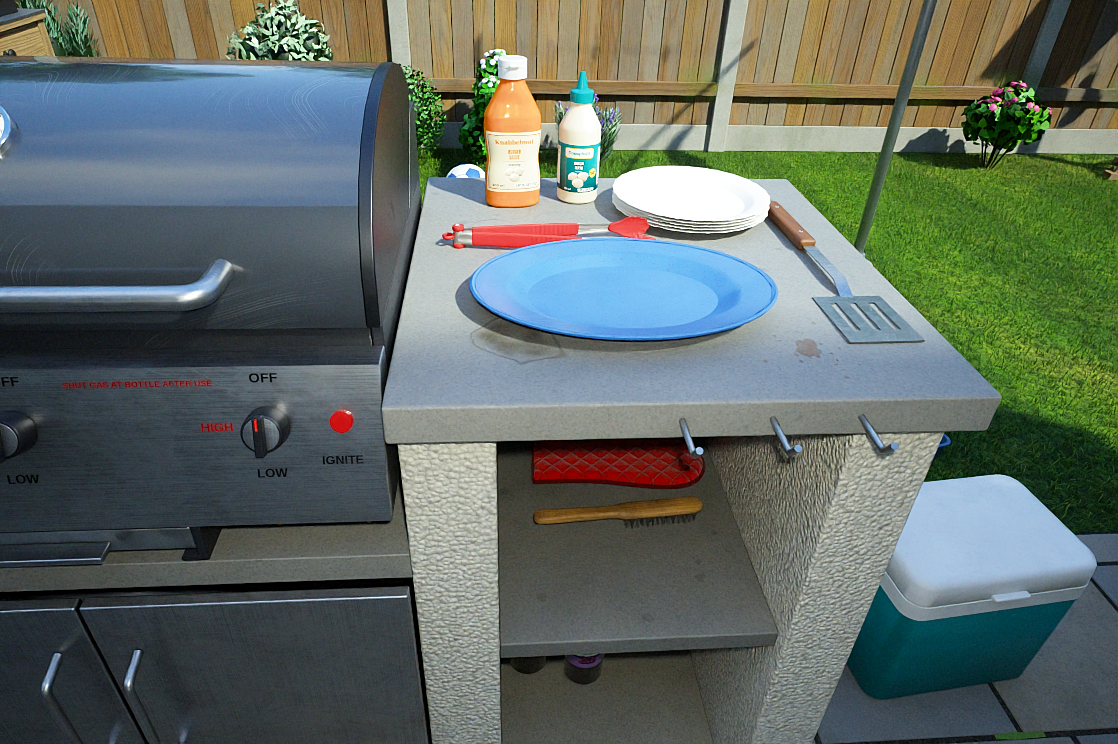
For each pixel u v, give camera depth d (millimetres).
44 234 653
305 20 3437
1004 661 1421
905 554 1291
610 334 743
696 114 4249
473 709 1007
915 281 2984
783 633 977
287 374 698
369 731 987
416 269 909
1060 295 2918
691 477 1214
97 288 615
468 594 871
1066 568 1278
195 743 974
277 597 832
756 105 4247
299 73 770
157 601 823
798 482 921
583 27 3943
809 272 936
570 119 1048
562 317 804
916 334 806
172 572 821
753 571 1079
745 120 4289
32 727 928
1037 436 2147
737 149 4378
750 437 1093
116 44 3828
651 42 4013
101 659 866
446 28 3900
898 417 722
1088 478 1998
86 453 703
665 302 840
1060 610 1343
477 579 857
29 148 666
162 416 700
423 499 779
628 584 1052
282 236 670
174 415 700
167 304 617
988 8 4041
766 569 1036
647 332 752
